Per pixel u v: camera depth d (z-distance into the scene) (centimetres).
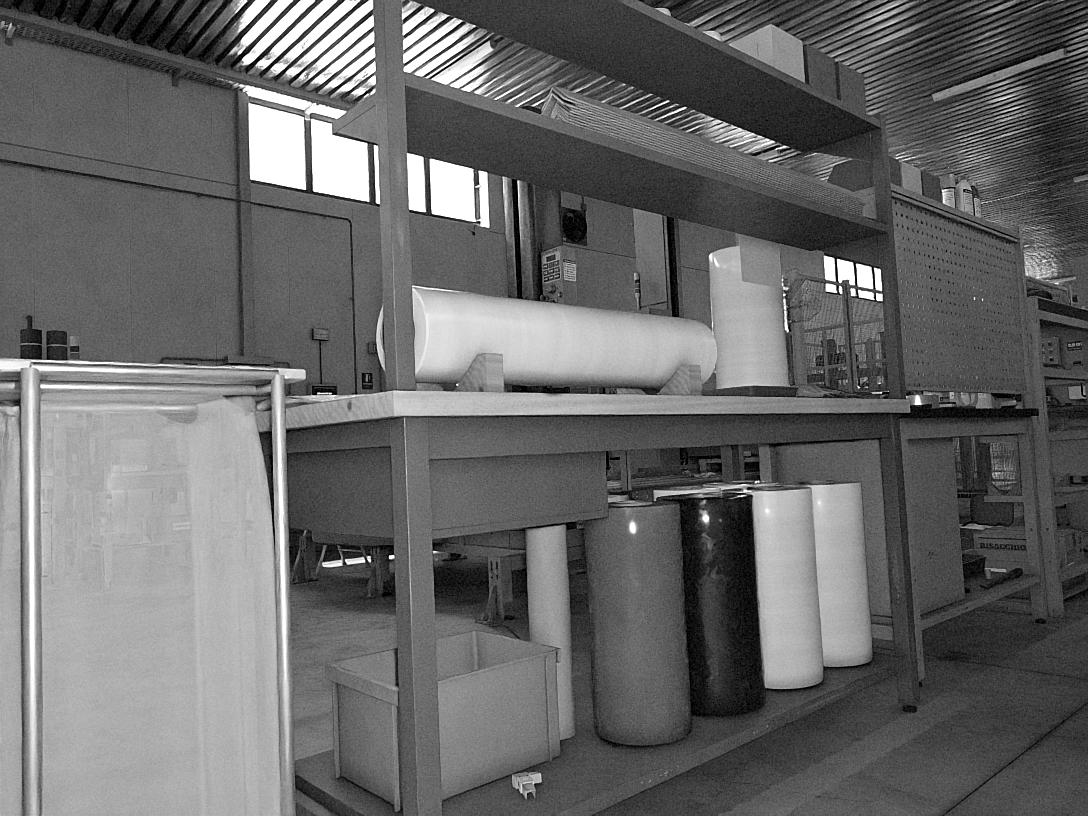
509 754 161.3
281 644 112.1
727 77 206.1
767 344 251.7
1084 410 470.6
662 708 173.3
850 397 238.5
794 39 217.1
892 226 244.3
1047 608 345.8
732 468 279.9
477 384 142.5
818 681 210.5
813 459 289.1
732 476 279.8
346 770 162.7
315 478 161.7
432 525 134.8
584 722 190.7
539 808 145.9
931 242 288.1
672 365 179.7
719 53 193.2
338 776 164.4
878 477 271.3
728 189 193.7
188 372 106.6
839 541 227.2
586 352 161.4
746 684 190.8
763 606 209.7
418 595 127.8
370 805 150.4
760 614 198.3
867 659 227.8
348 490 151.6
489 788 155.6
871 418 231.7
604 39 184.1
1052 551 344.5
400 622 128.9
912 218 279.3
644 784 158.6
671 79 205.7
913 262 277.1
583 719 192.9
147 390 109.6
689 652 192.7
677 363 180.6
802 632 208.7
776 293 254.9
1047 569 345.8
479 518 141.2
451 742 152.6
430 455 132.5
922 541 273.3
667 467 770.0
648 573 174.8
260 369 113.4
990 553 398.7
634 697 173.3
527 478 149.1
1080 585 386.9
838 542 227.2
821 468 286.7
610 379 170.8
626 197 196.3
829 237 244.5
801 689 208.3
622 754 169.7
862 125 241.9
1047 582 345.8
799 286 635.1
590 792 151.7
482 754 157.0
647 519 175.6
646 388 184.6
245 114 942.0
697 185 189.7
